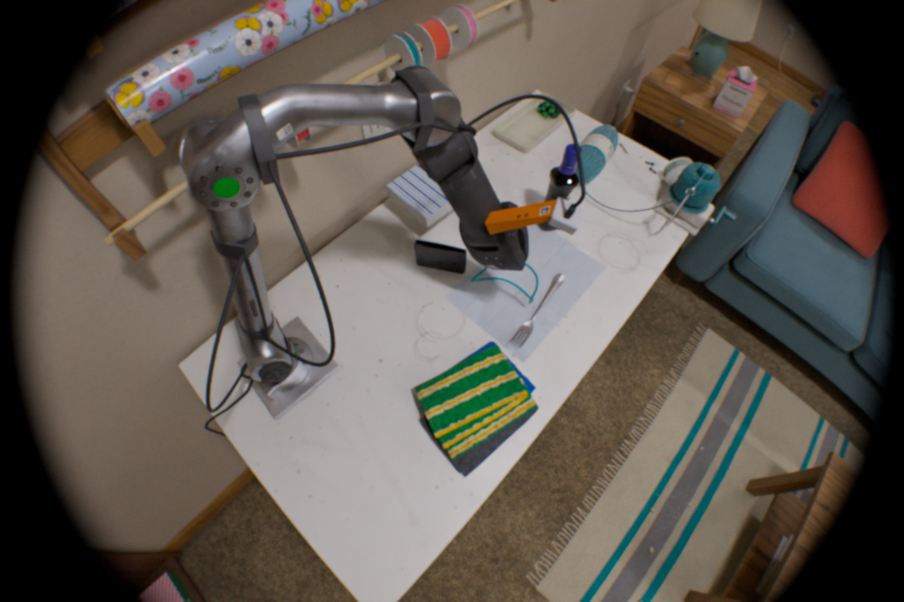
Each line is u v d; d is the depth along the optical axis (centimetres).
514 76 104.0
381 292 80.6
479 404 64.9
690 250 144.8
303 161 69.5
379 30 63.6
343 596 114.0
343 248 86.1
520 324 76.8
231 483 121.9
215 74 40.8
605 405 143.9
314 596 113.7
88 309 52.8
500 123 103.1
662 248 85.9
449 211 91.2
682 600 110.8
